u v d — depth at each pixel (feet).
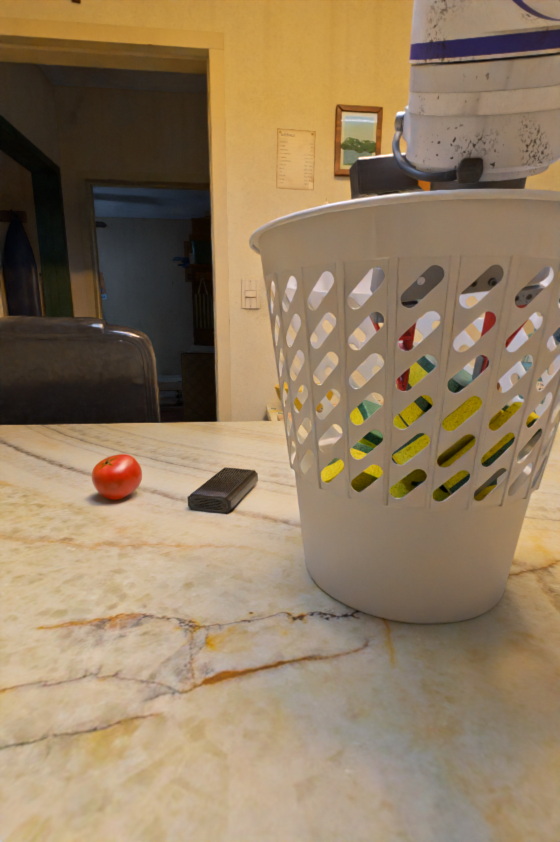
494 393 0.913
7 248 9.629
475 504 1.005
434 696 0.907
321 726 0.837
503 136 0.770
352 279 0.899
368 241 0.856
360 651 1.033
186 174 9.853
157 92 9.488
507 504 1.057
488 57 0.705
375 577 1.116
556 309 0.887
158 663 0.993
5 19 4.934
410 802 0.703
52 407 3.930
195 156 9.818
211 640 1.067
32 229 9.811
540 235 0.812
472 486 0.982
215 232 5.610
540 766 0.762
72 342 3.732
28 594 1.248
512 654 1.026
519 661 1.005
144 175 9.776
